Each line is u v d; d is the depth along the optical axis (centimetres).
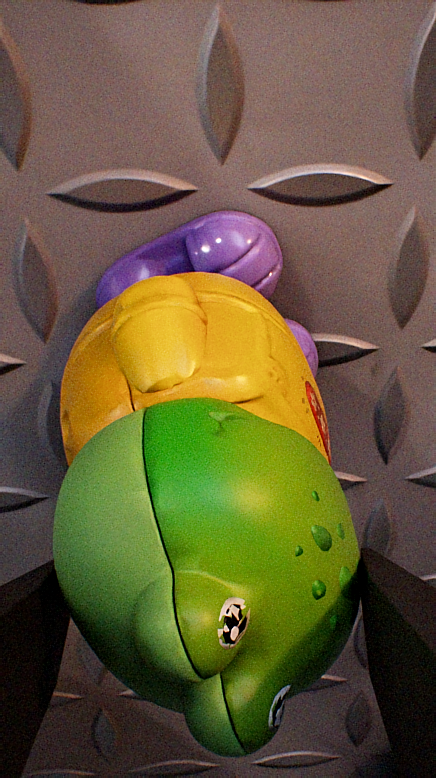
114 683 27.7
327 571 13.3
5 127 17.8
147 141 18.2
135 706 28.4
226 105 17.9
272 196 19.0
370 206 19.3
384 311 20.9
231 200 19.0
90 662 27.0
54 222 19.0
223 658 12.2
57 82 17.4
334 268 20.1
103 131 18.0
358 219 19.5
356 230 19.6
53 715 28.3
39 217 18.9
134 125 18.0
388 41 17.4
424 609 11.8
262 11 16.9
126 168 18.4
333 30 17.2
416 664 11.2
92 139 18.1
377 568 13.8
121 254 19.5
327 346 21.3
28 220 18.9
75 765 29.9
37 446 22.3
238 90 17.7
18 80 17.3
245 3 16.8
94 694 27.9
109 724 28.8
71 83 17.4
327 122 18.2
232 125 18.1
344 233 19.7
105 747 29.5
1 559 24.4
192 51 17.2
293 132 18.3
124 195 18.8
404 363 21.7
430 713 10.8
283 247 19.7
